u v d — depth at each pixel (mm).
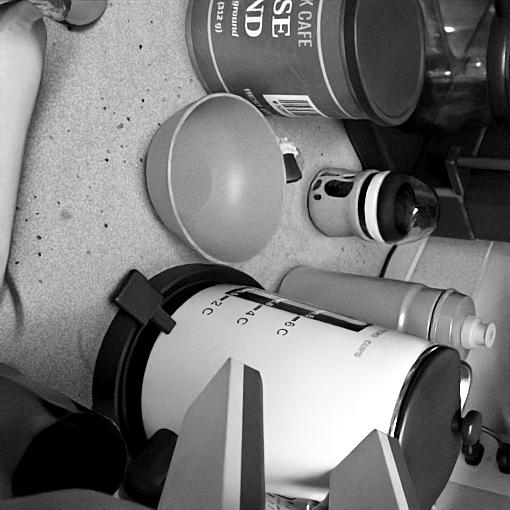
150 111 406
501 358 746
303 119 556
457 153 611
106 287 399
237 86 430
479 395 726
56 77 346
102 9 350
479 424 413
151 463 375
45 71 340
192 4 416
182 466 120
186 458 121
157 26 400
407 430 359
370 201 548
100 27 364
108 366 396
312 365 379
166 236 437
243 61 413
